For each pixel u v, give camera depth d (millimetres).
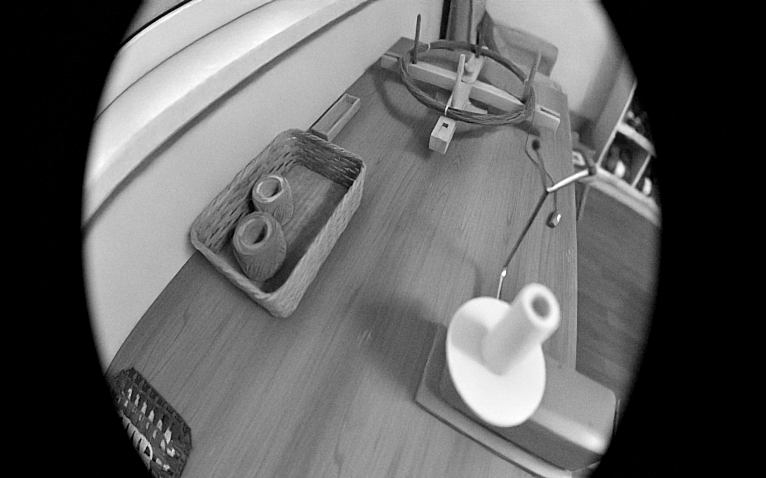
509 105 652
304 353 366
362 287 423
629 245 1457
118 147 256
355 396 338
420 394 330
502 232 490
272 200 435
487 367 256
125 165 266
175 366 345
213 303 400
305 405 330
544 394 250
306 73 593
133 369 329
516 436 273
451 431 317
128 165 269
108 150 254
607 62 1522
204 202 449
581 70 1660
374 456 302
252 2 489
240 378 343
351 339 378
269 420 318
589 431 226
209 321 384
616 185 1624
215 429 307
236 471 284
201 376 341
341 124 647
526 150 626
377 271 439
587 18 1455
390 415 327
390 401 336
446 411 319
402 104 726
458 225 497
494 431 305
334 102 726
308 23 473
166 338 365
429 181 560
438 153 612
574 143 1608
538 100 780
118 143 260
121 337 355
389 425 320
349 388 343
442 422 322
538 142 277
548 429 235
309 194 523
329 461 297
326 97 696
